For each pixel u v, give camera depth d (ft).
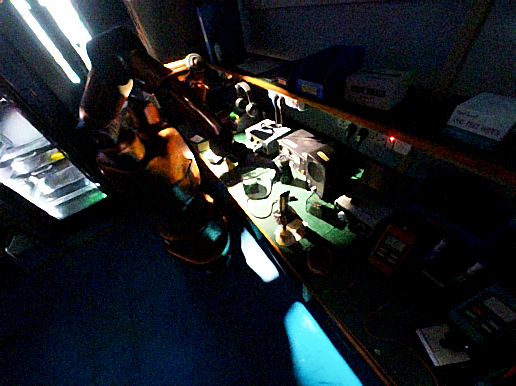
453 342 1.563
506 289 1.565
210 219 4.039
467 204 2.439
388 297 2.067
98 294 4.973
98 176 5.888
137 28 6.517
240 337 3.922
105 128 2.096
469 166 1.578
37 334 4.535
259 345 3.790
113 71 1.405
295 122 4.809
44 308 4.934
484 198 2.353
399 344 1.806
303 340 3.743
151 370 3.776
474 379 1.562
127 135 2.423
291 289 4.383
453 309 1.836
